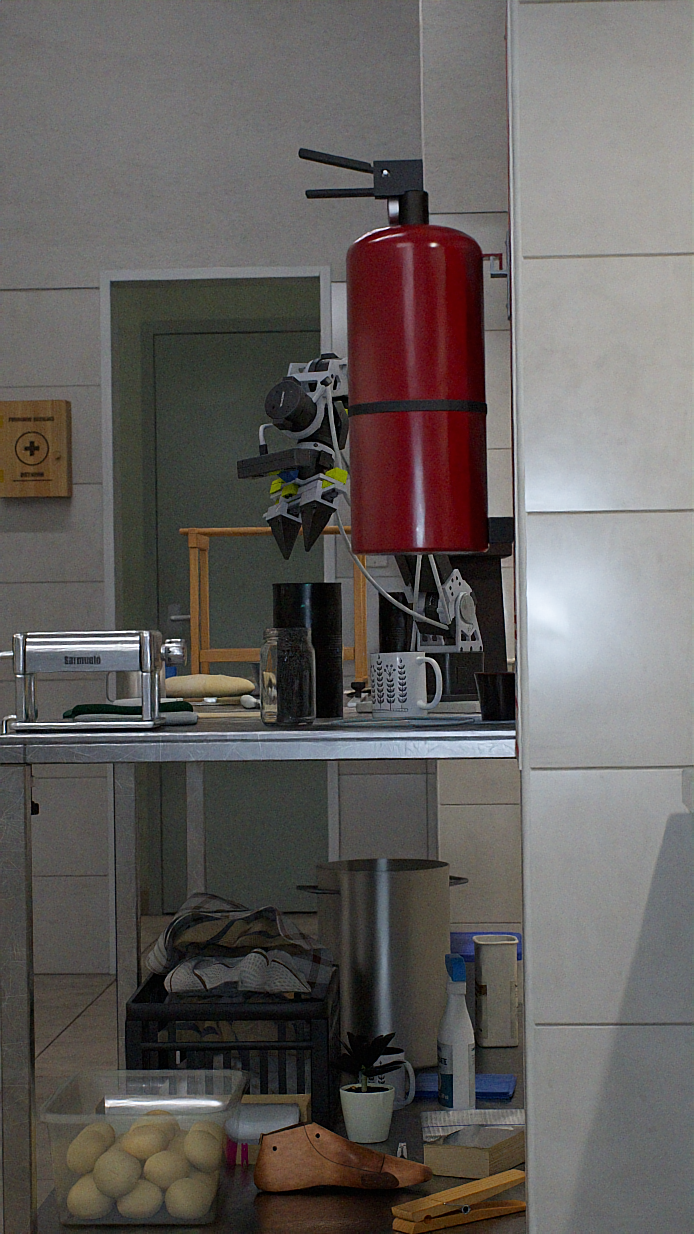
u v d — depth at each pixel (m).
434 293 2.871
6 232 7.324
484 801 6.059
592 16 2.803
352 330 2.917
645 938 2.799
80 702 7.323
